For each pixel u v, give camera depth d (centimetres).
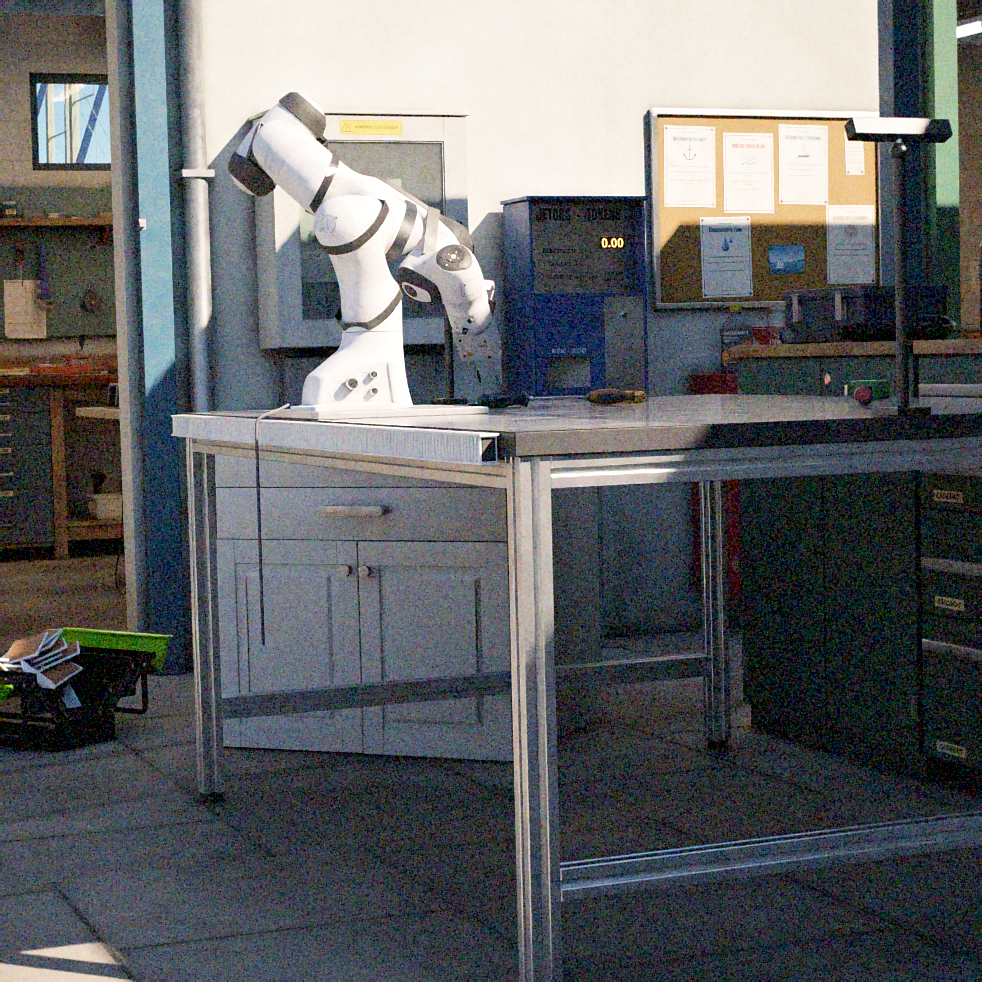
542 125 701.9
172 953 346.8
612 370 687.9
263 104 667.9
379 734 514.8
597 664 501.6
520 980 305.5
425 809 452.8
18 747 538.6
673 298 720.5
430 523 506.5
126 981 331.6
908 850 324.4
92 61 1120.4
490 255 697.5
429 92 687.4
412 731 512.1
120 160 653.4
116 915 371.7
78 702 548.6
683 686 609.8
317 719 521.5
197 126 652.3
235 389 668.9
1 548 1115.3
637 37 712.7
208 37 660.6
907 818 328.7
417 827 435.6
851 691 491.0
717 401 440.0
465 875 394.2
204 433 433.9
